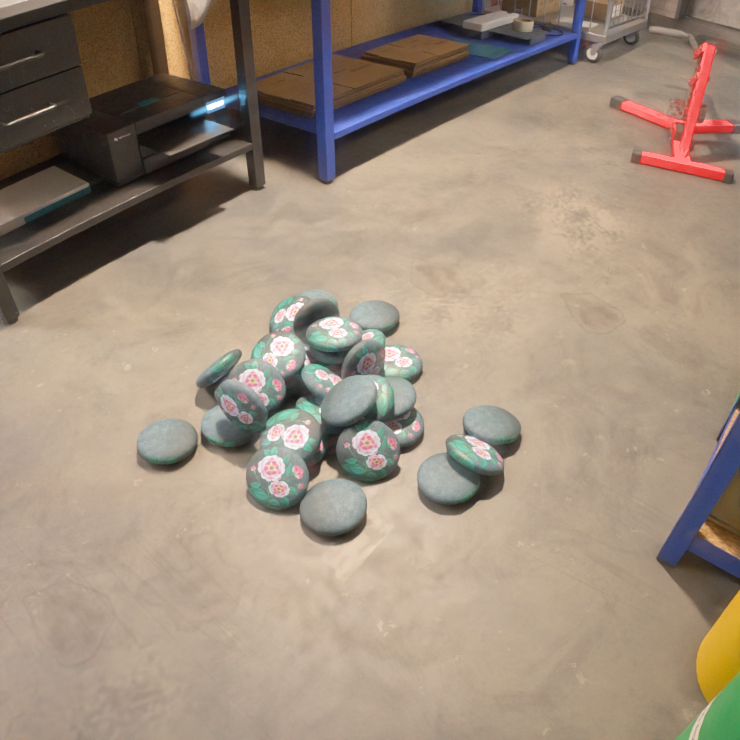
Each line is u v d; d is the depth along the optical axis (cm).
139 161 172.1
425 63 239.4
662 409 132.0
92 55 187.4
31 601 98.4
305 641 95.5
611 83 293.6
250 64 176.4
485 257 174.4
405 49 249.4
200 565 105.1
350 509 109.8
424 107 259.9
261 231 184.5
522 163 220.0
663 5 425.0
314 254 175.2
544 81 290.8
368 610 99.5
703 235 186.3
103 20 184.3
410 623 97.8
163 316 155.2
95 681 89.1
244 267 170.7
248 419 118.6
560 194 203.0
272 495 112.3
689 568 103.7
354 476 117.1
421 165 217.3
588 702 87.5
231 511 113.4
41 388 136.3
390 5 285.7
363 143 231.3
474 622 97.8
